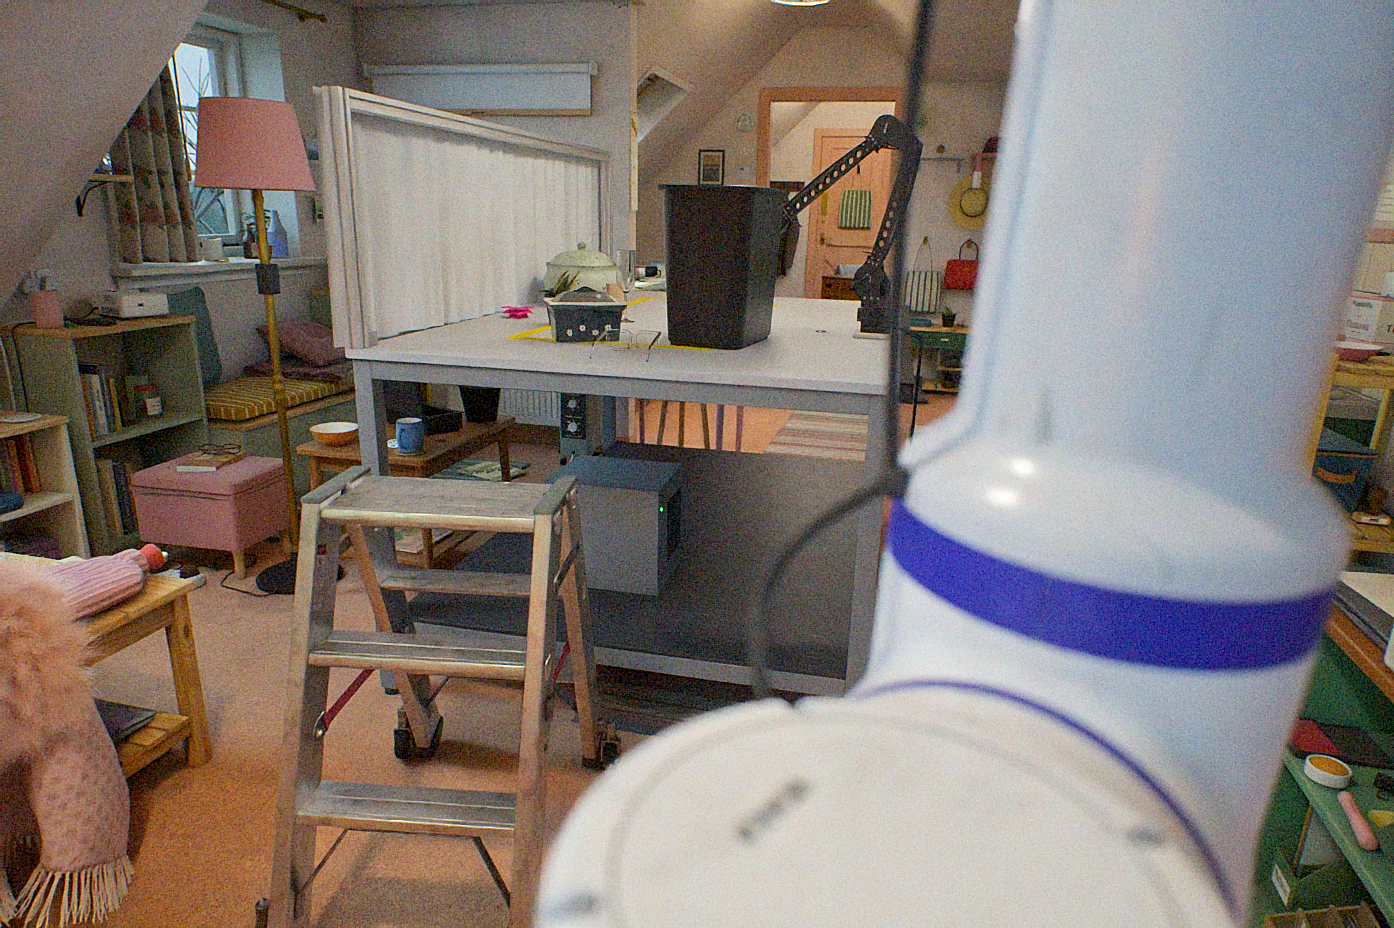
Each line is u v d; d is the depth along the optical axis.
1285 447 0.278
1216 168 0.247
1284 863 1.558
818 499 3.247
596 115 4.287
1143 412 0.271
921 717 0.263
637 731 2.170
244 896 1.623
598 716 2.006
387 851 1.747
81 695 1.504
